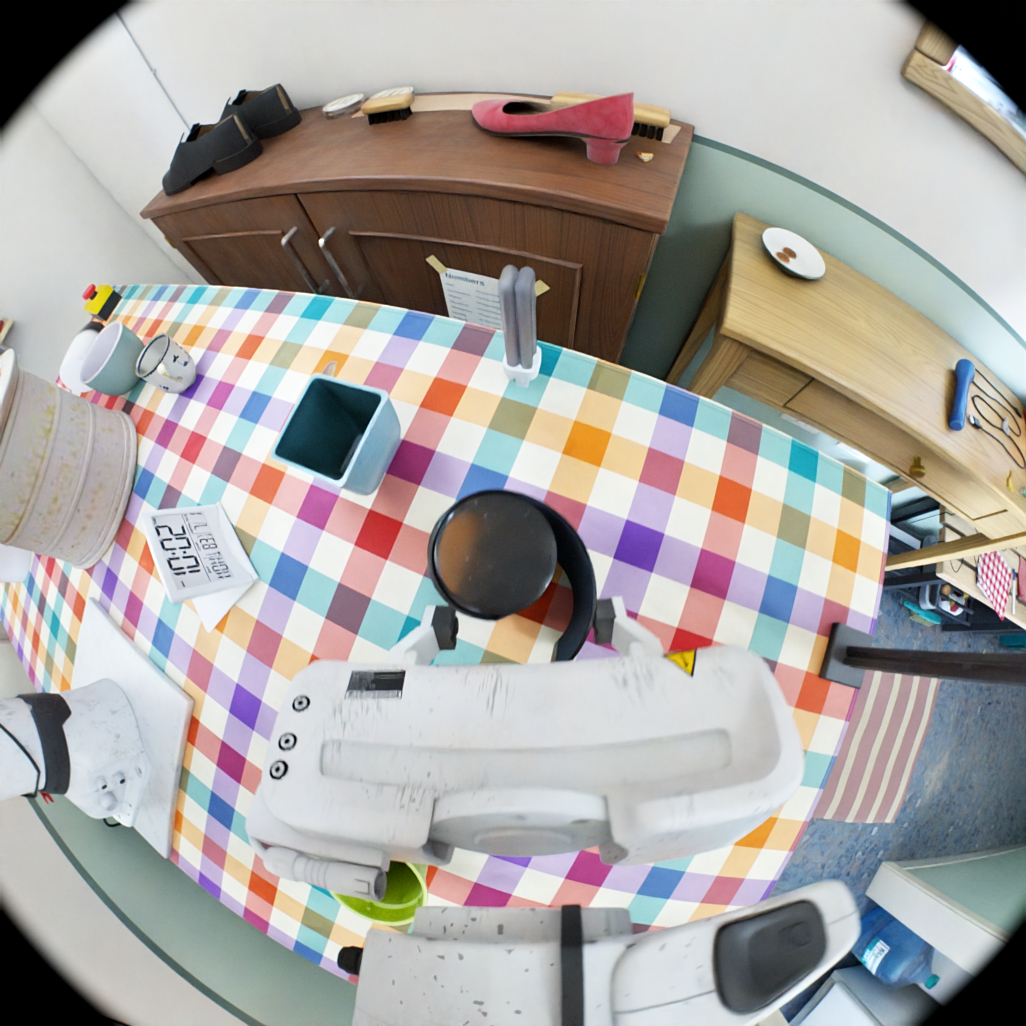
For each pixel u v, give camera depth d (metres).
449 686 0.139
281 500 0.380
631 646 0.159
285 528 0.373
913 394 0.370
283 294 0.452
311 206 0.400
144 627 0.355
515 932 0.058
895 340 0.391
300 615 0.352
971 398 0.366
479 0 0.234
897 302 0.408
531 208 0.341
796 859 0.858
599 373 0.393
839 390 0.392
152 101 0.336
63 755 0.198
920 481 0.466
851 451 0.843
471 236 0.406
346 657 0.341
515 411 0.387
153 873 0.269
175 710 0.318
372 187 0.349
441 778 0.109
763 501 0.355
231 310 0.456
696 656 0.141
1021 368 0.319
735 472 0.363
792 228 0.431
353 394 0.318
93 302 0.457
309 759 0.110
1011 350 0.314
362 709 0.130
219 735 0.325
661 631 0.334
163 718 0.316
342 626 0.348
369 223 0.420
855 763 0.918
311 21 0.253
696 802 0.084
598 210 0.311
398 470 0.380
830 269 0.422
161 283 1.058
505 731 0.122
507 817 0.090
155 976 0.127
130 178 0.577
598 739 0.116
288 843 0.092
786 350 0.389
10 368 0.192
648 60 0.278
